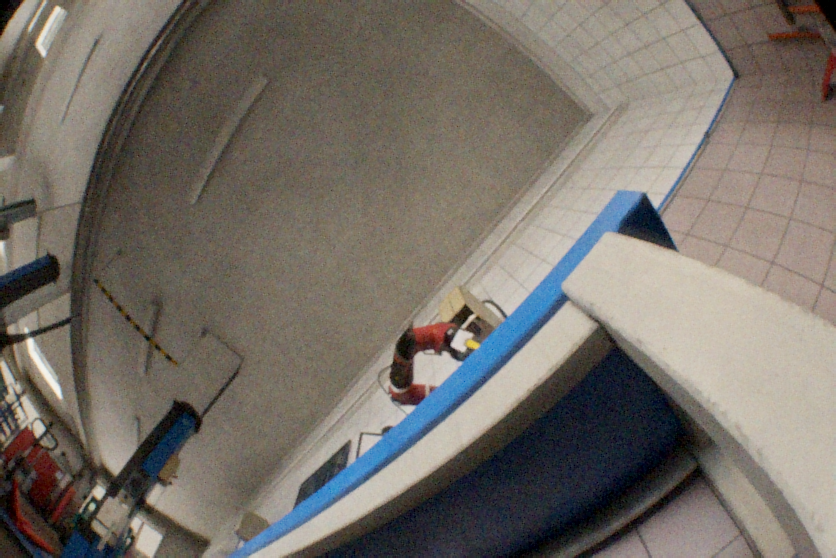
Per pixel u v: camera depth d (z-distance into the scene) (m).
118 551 2.610
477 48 2.180
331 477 2.087
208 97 2.192
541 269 1.610
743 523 0.172
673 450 0.408
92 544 0.650
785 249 0.386
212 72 2.084
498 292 1.892
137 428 3.814
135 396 3.597
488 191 2.705
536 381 0.250
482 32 2.108
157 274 2.863
